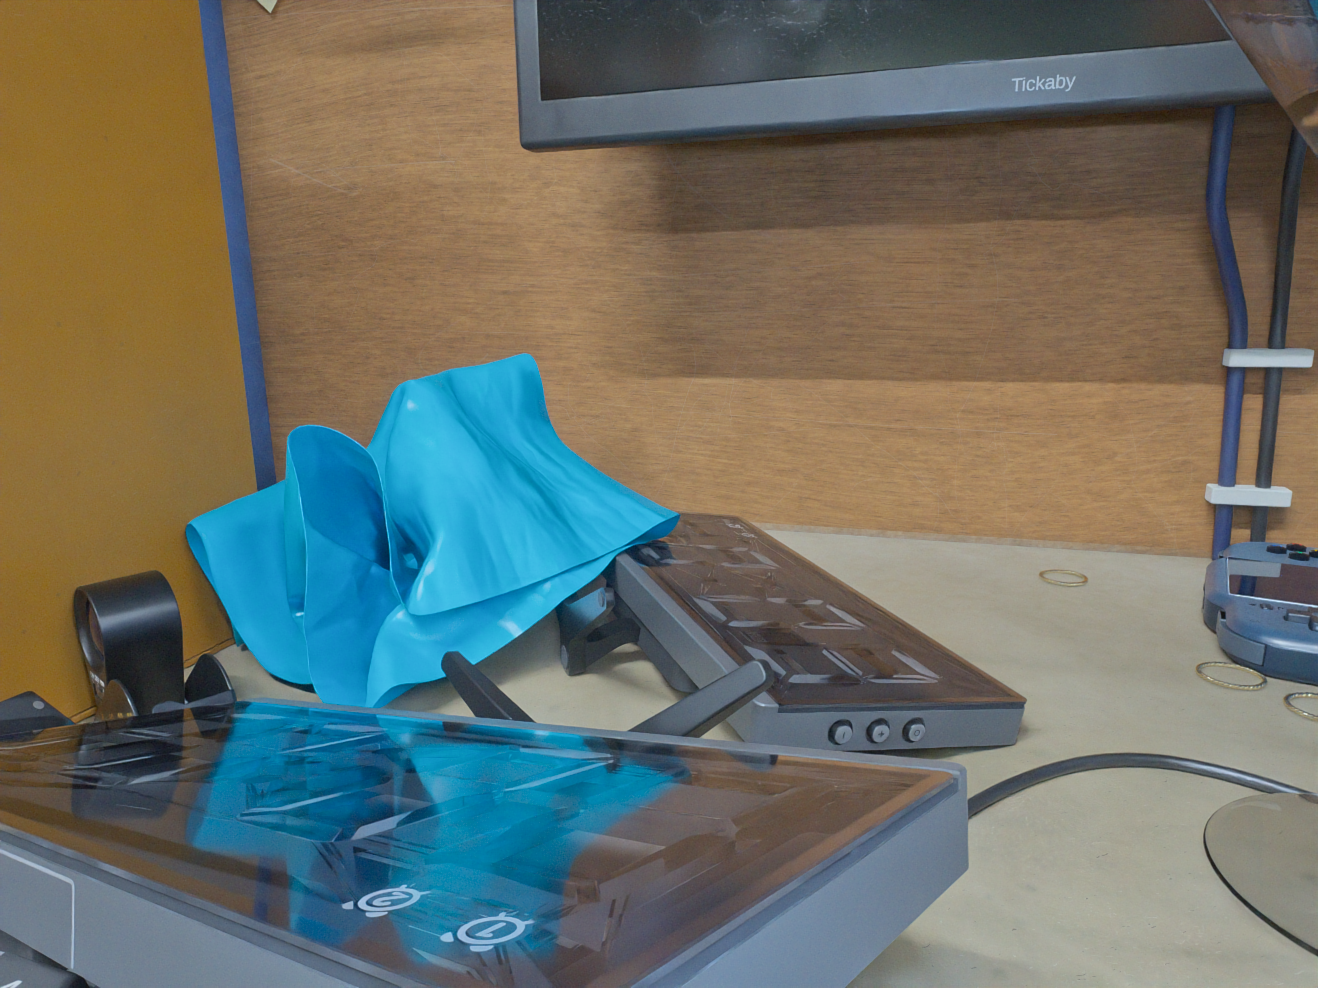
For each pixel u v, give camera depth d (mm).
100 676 260
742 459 494
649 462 511
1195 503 430
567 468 376
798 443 482
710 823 106
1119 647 328
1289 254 377
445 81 497
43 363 263
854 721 234
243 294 558
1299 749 254
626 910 80
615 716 280
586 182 485
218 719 210
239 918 83
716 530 398
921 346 452
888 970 173
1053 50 331
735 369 484
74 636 278
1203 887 196
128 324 290
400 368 547
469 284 520
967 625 352
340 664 282
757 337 476
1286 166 353
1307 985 168
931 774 126
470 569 293
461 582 289
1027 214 424
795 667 252
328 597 276
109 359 284
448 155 506
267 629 318
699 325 484
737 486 498
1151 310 417
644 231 482
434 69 497
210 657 257
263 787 136
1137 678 301
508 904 82
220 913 85
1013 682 300
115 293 285
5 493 254
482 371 378
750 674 182
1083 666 312
